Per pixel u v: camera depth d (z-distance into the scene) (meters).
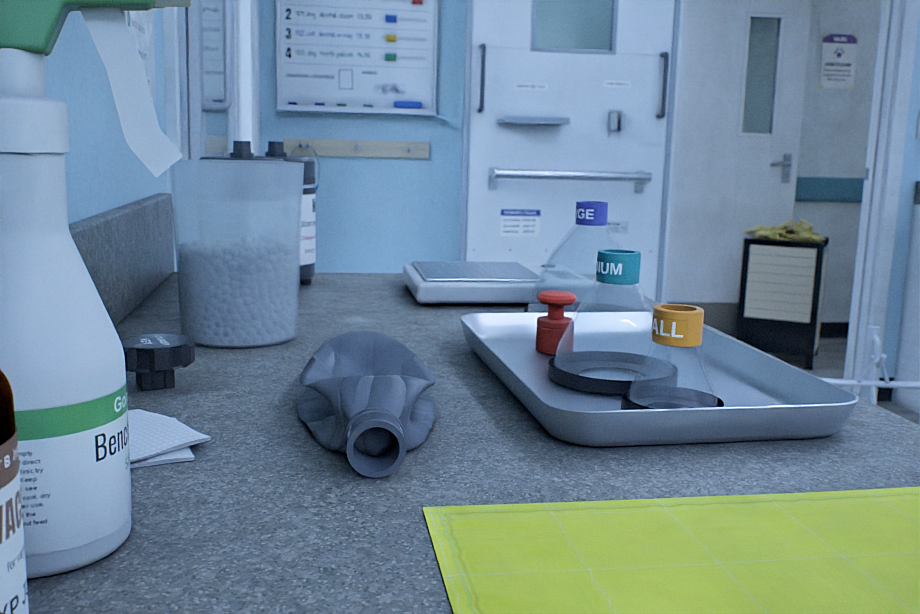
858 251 4.050
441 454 0.508
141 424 0.516
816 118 5.187
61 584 0.349
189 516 0.416
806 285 4.583
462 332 0.838
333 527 0.408
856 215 5.332
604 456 0.512
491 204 3.323
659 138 3.377
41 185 0.346
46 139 0.344
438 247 3.644
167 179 1.234
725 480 0.480
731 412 0.528
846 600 0.352
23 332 0.338
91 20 0.352
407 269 1.067
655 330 0.571
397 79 3.490
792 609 0.344
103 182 0.859
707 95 4.941
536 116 3.183
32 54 0.343
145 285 0.962
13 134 0.337
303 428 0.547
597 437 0.518
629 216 3.413
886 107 3.848
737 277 5.138
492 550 0.388
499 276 0.990
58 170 0.353
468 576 0.364
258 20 3.069
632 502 0.444
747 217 5.081
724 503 0.446
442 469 0.485
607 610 0.340
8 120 0.335
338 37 3.429
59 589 0.345
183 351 0.619
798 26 4.918
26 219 0.345
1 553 0.261
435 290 0.957
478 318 0.797
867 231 3.975
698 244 5.084
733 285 5.144
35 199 0.345
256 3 2.925
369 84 3.477
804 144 5.204
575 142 3.331
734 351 0.708
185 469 0.474
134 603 0.337
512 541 0.397
